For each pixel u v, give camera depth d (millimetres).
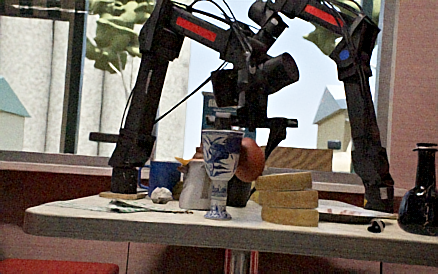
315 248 760
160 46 1138
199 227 765
